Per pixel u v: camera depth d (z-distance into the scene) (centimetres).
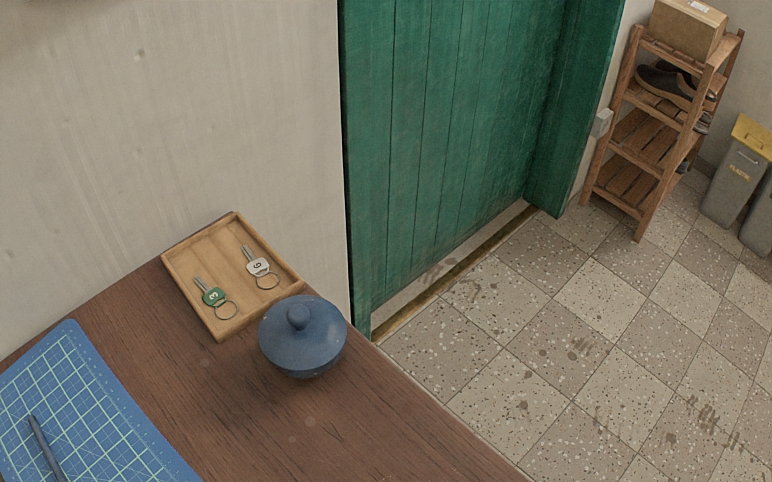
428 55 98.1
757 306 148.2
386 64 91.1
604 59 127.3
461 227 157.6
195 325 49.3
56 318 49.7
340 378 46.0
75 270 48.9
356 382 45.7
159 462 38.7
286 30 52.6
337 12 57.6
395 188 117.9
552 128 155.8
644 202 165.9
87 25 35.6
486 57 113.3
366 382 45.8
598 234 171.1
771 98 153.4
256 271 53.4
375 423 43.0
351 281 95.6
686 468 110.9
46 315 48.4
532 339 141.8
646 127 164.3
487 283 155.6
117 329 48.4
